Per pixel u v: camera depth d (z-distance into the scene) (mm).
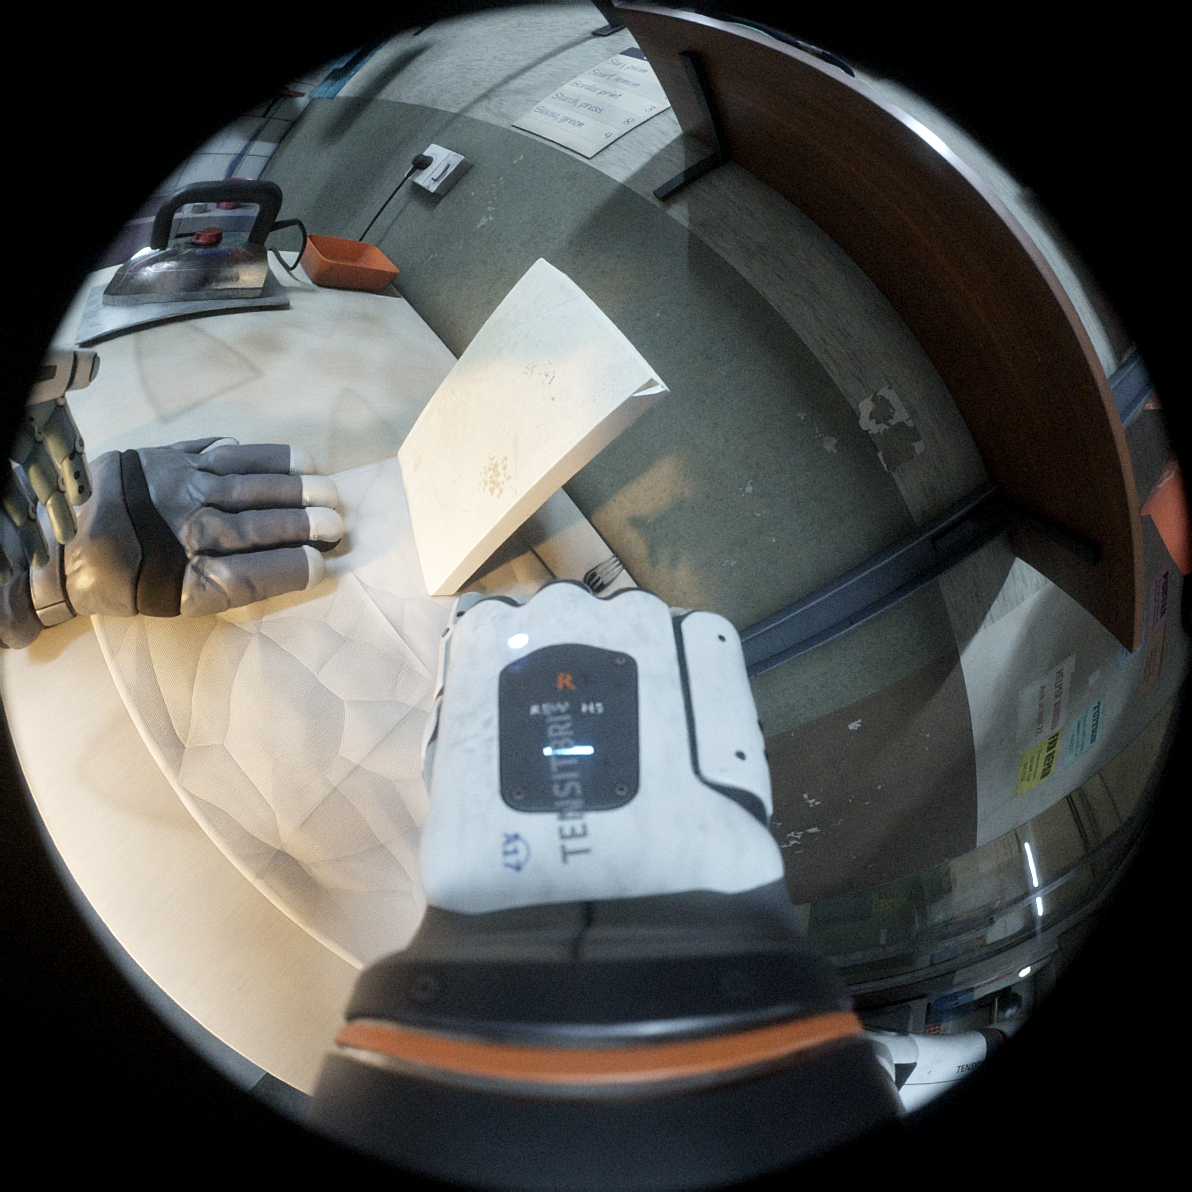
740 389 368
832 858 593
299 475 200
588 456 192
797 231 244
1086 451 80
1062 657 259
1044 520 173
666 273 332
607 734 66
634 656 83
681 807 53
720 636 90
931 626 370
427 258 411
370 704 198
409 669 229
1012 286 65
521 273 387
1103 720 202
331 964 96
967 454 272
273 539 164
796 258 265
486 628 95
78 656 56
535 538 396
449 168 289
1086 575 125
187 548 114
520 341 201
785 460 382
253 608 163
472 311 435
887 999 968
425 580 270
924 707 409
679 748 63
